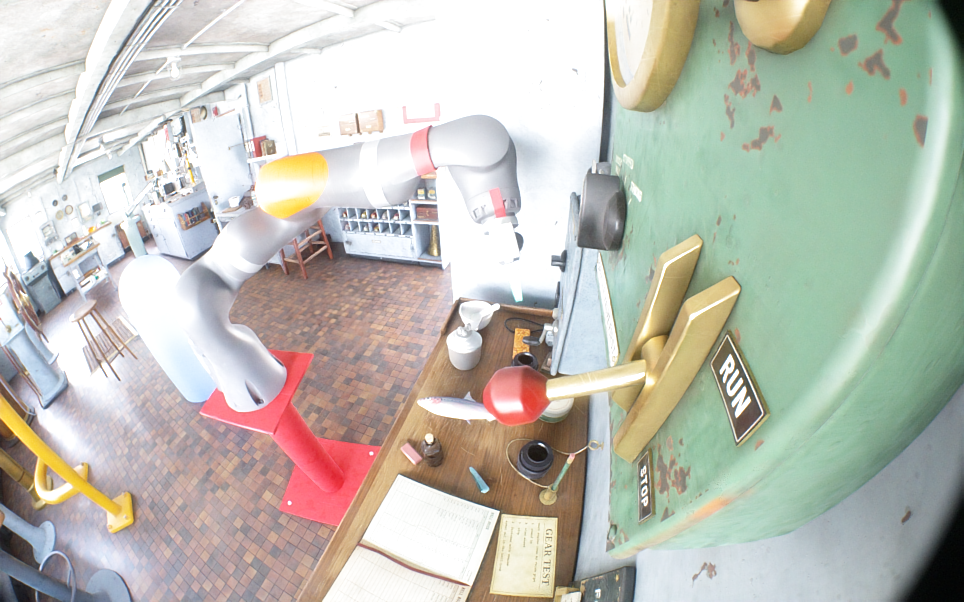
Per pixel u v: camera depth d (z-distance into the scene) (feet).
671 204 0.334
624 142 0.594
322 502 3.701
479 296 3.712
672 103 0.308
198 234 12.203
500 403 0.361
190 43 4.005
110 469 3.034
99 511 2.151
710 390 0.193
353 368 6.341
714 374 0.189
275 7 4.040
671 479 0.210
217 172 10.208
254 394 2.461
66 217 9.580
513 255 1.555
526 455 1.630
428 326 7.505
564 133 2.470
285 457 4.369
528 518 1.410
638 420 0.274
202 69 5.789
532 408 0.350
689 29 0.207
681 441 0.216
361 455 4.505
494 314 3.136
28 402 3.145
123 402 4.646
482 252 3.386
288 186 1.575
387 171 1.635
